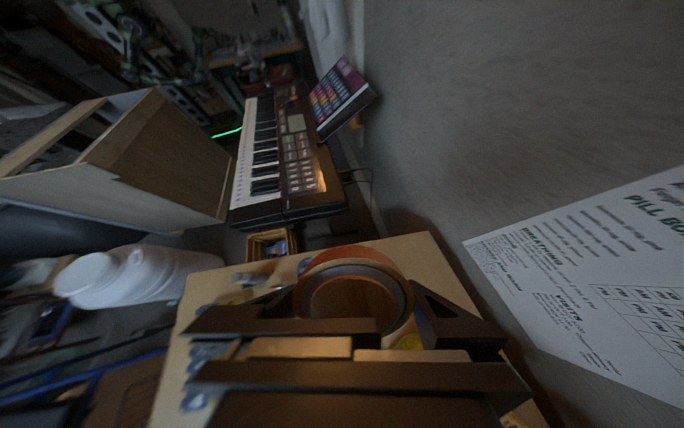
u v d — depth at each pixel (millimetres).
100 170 646
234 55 1396
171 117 1084
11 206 844
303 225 1207
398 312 105
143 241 1374
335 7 399
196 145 1224
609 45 109
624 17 102
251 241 1064
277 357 59
